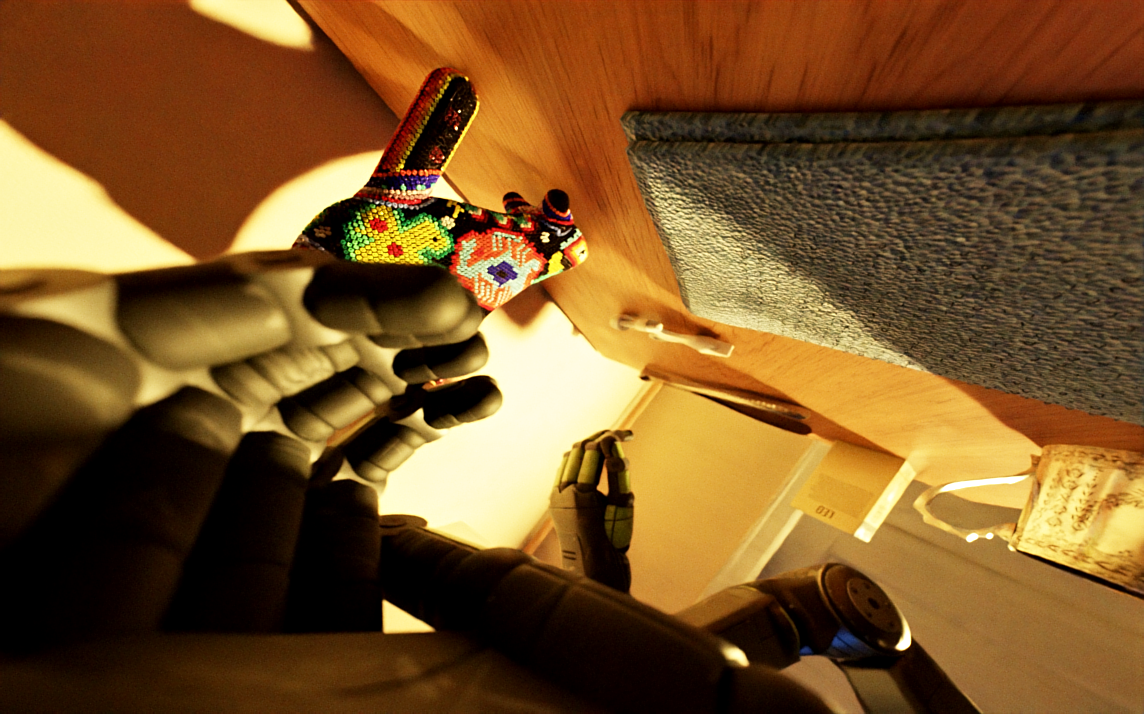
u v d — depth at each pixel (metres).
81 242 0.139
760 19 0.078
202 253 0.166
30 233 0.129
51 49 0.113
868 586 0.355
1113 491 0.169
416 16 0.118
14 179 0.121
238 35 0.139
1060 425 0.176
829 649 0.341
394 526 0.085
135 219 0.145
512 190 0.201
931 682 0.312
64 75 0.117
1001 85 0.071
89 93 0.122
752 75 0.089
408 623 0.337
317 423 0.069
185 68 0.134
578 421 0.764
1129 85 0.063
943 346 0.145
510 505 0.739
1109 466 0.174
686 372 0.439
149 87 0.130
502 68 0.122
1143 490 0.163
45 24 0.110
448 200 0.148
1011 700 0.741
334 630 0.052
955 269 0.107
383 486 0.085
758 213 0.120
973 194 0.083
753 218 0.123
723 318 0.211
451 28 0.116
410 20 0.121
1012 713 0.735
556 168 0.163
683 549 0.948
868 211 0.100
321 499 0.070
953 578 0.824
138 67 0.126
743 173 0.107
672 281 0.219
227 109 0.147
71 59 0.116
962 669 0.776
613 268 0.240
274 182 0.171
